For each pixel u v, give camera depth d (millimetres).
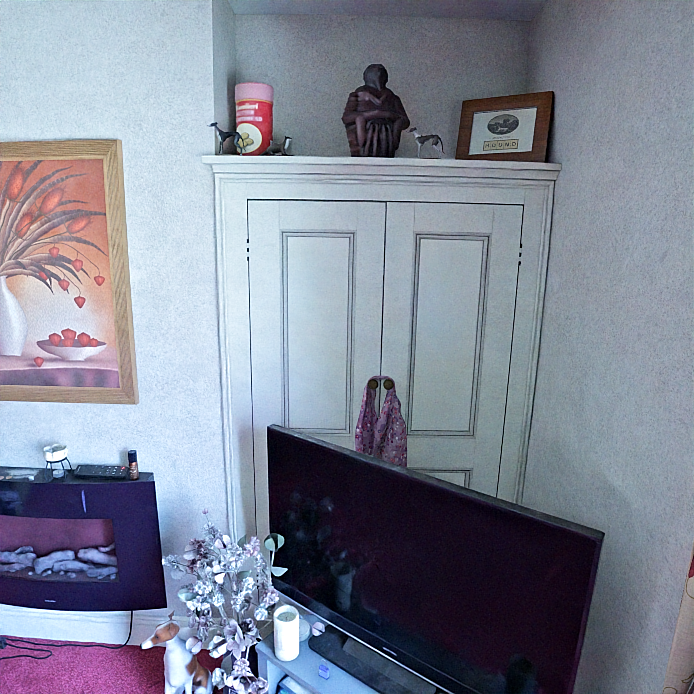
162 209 1721
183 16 1582
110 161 1662
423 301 1789
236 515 1970
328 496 1498
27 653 2031
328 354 1834
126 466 1891
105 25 1587
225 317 1785
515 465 1916
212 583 1737
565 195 1598
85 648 2081
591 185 1421
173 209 1721
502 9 1805
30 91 1633
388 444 1855
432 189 1692
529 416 1861
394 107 1751
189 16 1582
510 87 1950
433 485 1259
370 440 1879
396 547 1369
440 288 1778
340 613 1555
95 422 1898
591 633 1349
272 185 1692
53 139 1668
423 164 1622
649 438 1125
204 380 1857
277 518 1665
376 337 1808
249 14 1896
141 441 1914
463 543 1234
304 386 1862
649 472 1120
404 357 1824
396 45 1919
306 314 1802
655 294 1113
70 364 1828
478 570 1220
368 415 1849
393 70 1940
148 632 2092
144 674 1968
